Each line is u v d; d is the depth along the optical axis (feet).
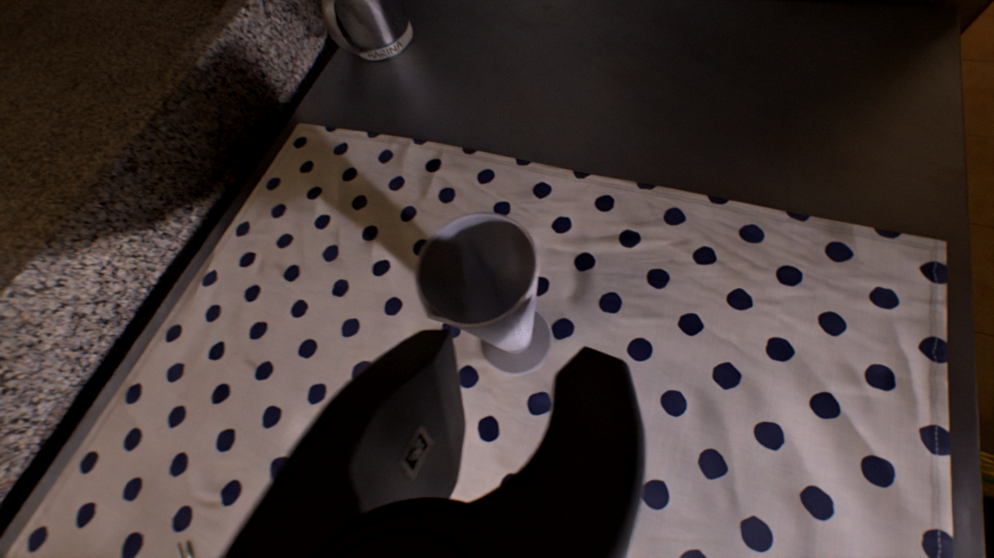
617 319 0.848
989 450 2.794
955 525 0.619
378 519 0.283
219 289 1.090
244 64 1.260
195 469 0.891
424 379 0.393
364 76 1.353
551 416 0.314
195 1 1.809
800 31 1.075
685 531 0.678
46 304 0.968
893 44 1.001
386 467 0.347
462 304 0.654
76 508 0.907
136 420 0.972
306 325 0.990
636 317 0.842
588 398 0.339
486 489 0.763
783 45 1.066
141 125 1.058
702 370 0.776
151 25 1.795
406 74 1.315
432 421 0.424
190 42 1.668
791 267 0.823
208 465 0.889
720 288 0.833
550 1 1.328
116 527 0.871
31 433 1.007
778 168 0.923
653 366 0.796
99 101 1.614
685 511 0.689
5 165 1.553
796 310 0.788
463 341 0.894
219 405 0.945
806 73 1.016
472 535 0.231
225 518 0.834
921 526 0.624
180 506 0.863
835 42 1.038
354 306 0.986
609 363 0.400
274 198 1.193
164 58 1.655
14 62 1.907
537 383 0.825
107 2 1.982
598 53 1.186
